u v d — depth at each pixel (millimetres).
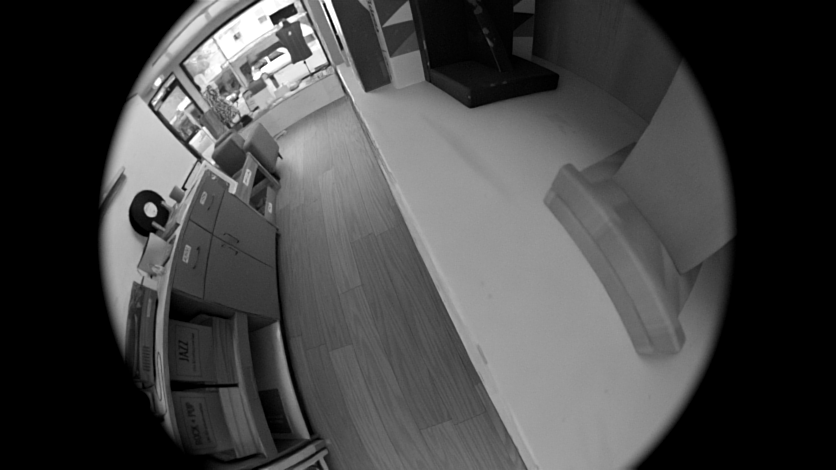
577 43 128
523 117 124
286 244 1475
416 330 1019
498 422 702
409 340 999
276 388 831
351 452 706
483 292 77
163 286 415
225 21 1104
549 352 60
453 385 847
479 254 85
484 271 81
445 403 807
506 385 58
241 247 988
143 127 476
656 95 80
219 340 630
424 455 670
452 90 141
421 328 1019
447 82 141
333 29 213
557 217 82
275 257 1405
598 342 56
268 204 1612
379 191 1524
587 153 99
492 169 105
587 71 142
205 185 787
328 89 2538
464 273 82
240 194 1183
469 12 109
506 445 623
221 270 765
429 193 105
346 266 1277
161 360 255
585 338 58
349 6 107
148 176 582
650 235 57
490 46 121
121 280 297
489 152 112
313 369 984
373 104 170
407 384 886
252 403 540
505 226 88
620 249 51
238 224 1023
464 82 128
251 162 1430
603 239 58
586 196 60
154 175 640
